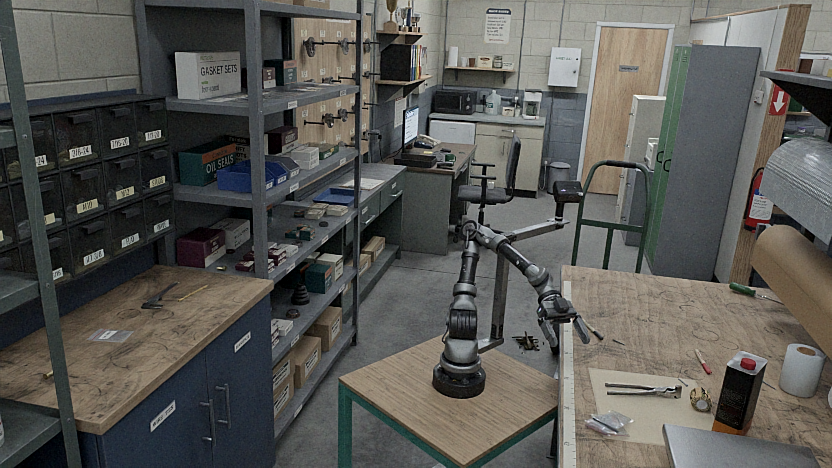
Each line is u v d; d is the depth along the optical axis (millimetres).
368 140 4909
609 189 7682
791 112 4381
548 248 5610
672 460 1300
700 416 1589
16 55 1179
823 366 1699
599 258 5410
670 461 1312
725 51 4431
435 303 4353
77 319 1955
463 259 1990
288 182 2562
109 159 2086
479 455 1657
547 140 7668
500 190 5700
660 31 7030
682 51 4805
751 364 1436
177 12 2383
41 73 1823
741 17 4964
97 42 2028
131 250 2079
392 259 5071
